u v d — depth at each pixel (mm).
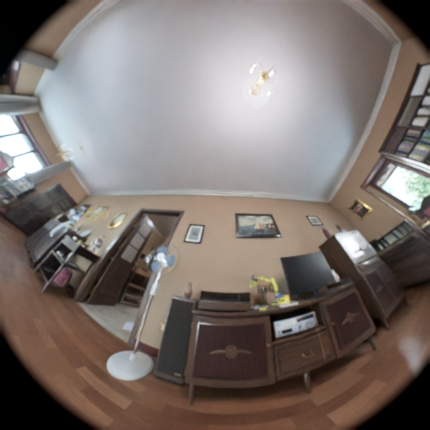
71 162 1558
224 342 326
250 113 1333
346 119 961
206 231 1598
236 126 1511
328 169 1801
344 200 1833
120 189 2526
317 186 2179
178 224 1692
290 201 2361
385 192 822
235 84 1013
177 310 547
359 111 746
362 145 1106
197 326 396
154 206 2093
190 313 544
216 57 711
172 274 1008
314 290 623
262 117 1356
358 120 865
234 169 2107
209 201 2280
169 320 473
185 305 590
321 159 1681
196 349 283
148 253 3360
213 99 1197
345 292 412
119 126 1295
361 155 1200
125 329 474
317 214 1937
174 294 824
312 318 379
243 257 1246
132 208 2005
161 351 282
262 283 955
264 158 1887
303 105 1069
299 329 346
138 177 2244
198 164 2052
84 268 699
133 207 2039
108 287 849
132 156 1825
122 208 1989
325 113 1042
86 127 1057
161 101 1143
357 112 777
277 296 606
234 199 2362
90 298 521
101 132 1266
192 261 1179
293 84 871
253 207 2128
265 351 265
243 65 788
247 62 748
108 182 2312
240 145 1751
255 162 1965
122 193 2581
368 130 861
